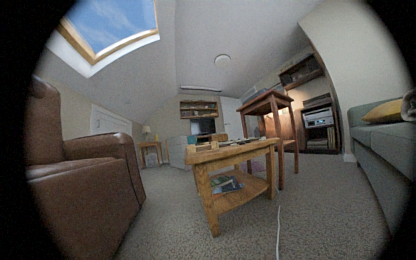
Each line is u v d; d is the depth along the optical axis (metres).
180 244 0.226
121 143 0.355
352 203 0.161
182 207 0.484
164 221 0.346
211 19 0.625
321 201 0.282
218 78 1.970
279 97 0.576
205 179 0.280
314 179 0.482
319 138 1.071
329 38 0.348
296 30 0.648
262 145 0.373
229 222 0.349
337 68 0.419
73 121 0.281
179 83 1.875
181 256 0.175
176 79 1.702
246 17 0.606
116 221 0.154
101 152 0.285
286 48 1.022
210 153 0.268
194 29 0.726
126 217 0.209
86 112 0.415
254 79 2.106
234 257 0.174
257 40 0.952
